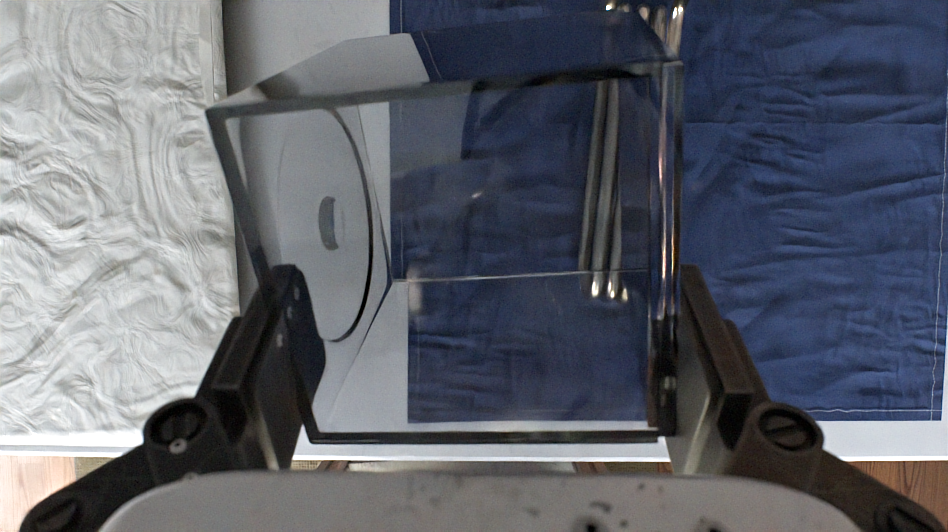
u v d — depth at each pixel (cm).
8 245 50.0
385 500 7.9
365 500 7.9
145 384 50.7
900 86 49.8
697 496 7.9
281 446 12.7
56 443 51.3
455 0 49.9
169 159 49.2
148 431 10.5
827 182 50.5
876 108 50.0
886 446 52.3
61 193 49.6
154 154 49.2
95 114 49.1
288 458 13.2
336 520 7.6
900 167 50.3
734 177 50.6
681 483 8.1
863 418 52.0
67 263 50.0
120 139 49.2
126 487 10.3
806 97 50.0
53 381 50.8
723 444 11.0
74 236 49.9
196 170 49.3
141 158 49.3
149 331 50.3
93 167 49.4
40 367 50.8
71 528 9.6
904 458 52.4
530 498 7.9
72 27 48.6
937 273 50.9
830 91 50.0
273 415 12.2
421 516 7.7
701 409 11.5
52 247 50.0
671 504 7.8
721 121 50.3
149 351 50.5
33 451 53.7
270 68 50.8
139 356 50.5
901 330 51.4
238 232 51.8
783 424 10.7
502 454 52.9
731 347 11.8
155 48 48.6
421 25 50.1
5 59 48.8
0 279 50.2
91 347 50.5
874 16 49.4
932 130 50.0
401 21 50.2
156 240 49.7
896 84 49.8
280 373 12.7
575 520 7.6
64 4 48.4
